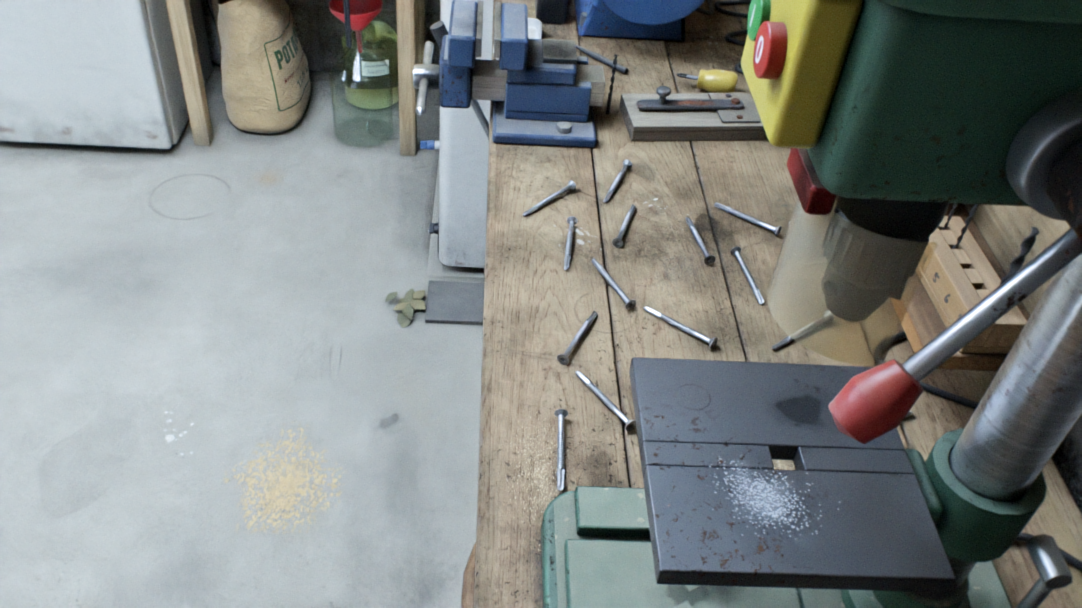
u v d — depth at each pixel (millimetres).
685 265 996
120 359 2039
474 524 1782
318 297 2223
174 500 1781
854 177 367
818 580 509
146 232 2362
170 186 2510
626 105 1191
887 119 349
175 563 1683
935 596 629
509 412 829
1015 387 512
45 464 1824
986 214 886
